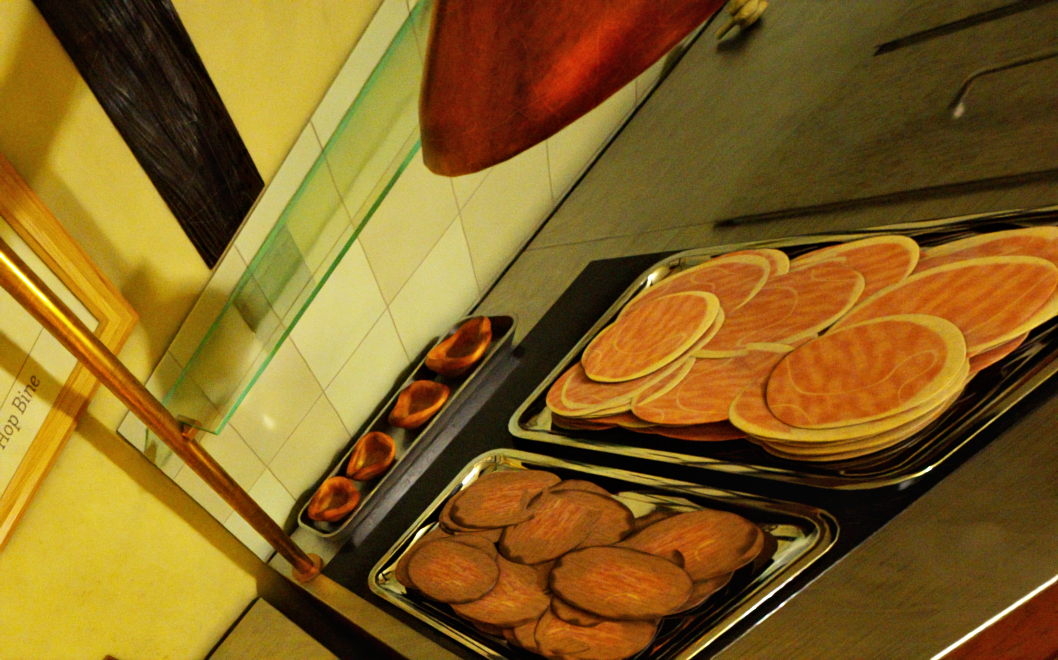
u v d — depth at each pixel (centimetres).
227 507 80.4
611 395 52.4
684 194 57.2
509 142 25.3
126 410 65.0
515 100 23.9
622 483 50.5
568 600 48.8
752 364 44.4
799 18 54.4
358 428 81.1
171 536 80.6
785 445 41.8
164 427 55.1
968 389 36.4
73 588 79.2
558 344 62.0
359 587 72.2
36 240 49.3
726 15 60.7
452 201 64.2
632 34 20.9
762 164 52.2
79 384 59.2
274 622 89.8
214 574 89.8
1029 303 34.1
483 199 65.7
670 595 43.1
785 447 41.8
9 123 44.8
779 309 44.2
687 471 47.7
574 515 51.5
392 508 72.6
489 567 55.8
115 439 66.8
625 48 21.3
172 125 48.8
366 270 65.3
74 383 58.8
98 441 66.1
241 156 52.5
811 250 45.5
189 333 61.3
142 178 50.9
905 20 46.8
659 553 45.0
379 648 80.7
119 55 44.4
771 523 41.6
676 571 43.3
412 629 64.2
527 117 24.2
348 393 76.1
